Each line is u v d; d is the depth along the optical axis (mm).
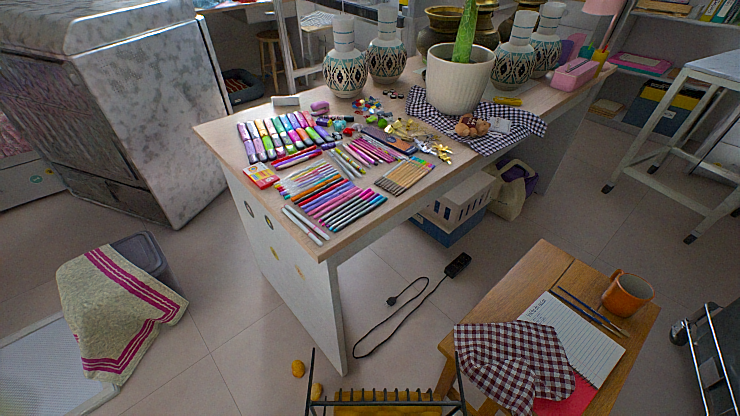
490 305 881
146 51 1300
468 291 1428
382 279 1471
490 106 1075
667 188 1648
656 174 2076
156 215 1654
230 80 2931
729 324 1039
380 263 1539
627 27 2279
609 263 1548
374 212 718
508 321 847
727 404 954
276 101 1104
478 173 1578
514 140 961
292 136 932
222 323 1312
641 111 2324
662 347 1253
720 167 1784
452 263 1496
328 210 714
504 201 1697
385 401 707
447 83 978
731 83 1335
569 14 2243
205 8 2226
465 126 931
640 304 806
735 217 1777
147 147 1386
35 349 1230
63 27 1066
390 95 1159
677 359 1221
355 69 1068
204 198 1763
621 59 2300
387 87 1234
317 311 979
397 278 1476
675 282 1472
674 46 2237
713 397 1006
